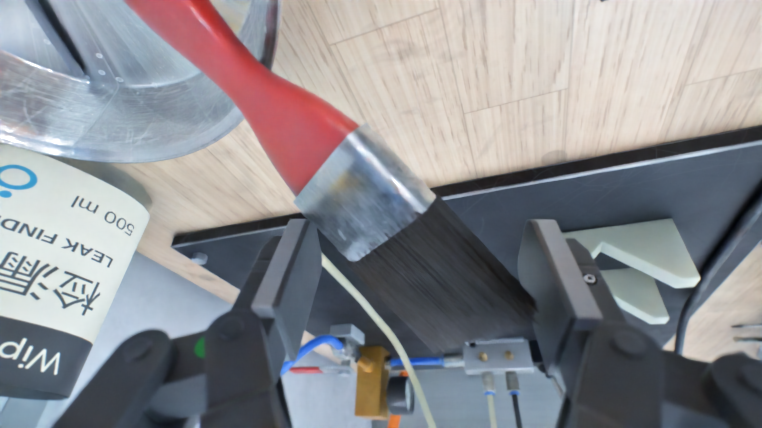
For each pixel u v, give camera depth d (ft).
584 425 0.185
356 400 1.386
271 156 0.355
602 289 0.294
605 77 0.485
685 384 0.230
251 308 0.305
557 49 0.456
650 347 0.234
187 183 0.714
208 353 0.254
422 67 0.485
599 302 0.284
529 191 0.633
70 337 0.551
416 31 0.446
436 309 0.352
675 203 0.642
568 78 0.489
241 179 0.696
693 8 0.410
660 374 0.220
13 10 0.407
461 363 1.357
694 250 0.766
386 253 0.341
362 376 1.425
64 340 0.542
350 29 0.448
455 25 0.438
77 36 0.429
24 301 0.516
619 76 0.483
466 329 0.344
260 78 0.315
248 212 0.787
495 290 0.306
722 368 0.220
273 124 0.328
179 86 0.471
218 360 0.250
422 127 0.570
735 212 0.655
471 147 0.600
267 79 0.315
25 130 0.443
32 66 0.461
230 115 0.398
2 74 0.445
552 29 0.436
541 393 2.123
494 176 0.649
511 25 0.435
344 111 0.551
